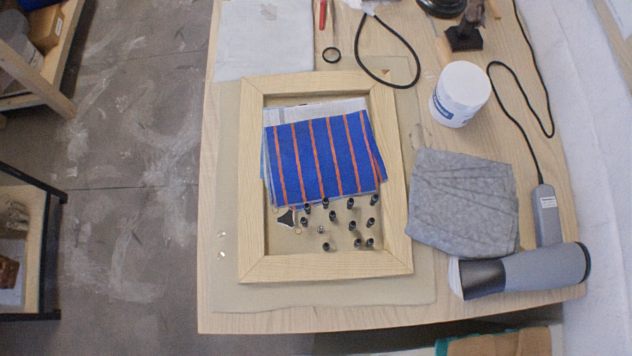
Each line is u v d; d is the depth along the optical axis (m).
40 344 1.423
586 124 0.652
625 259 0.543
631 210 0.531
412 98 0.760
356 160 0.698
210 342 1.450
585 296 0.651
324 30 0.814
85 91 1.811
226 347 1.444
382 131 0.719
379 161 0.689
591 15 0.590
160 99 1.782
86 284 1.516
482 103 0.659
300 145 0.708
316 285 0.654
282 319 0.638
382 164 0.688
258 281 0.640
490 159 0.721
